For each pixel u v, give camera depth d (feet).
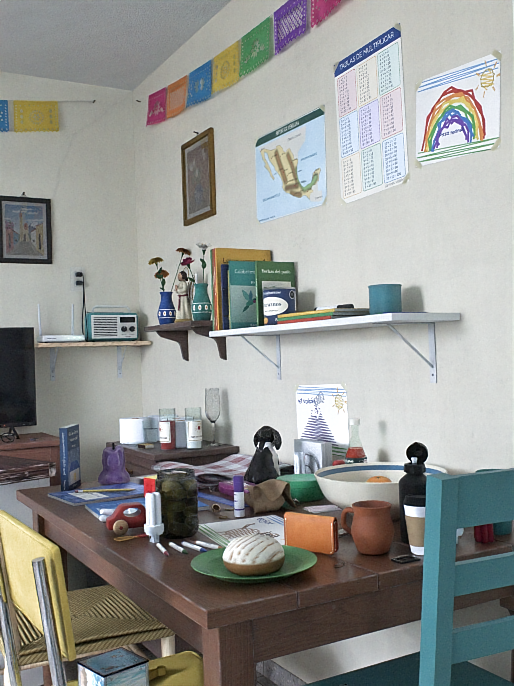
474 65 5.792
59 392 11.456
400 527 5.005
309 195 7.804
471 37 5.817
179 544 5.132
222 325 8.121
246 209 8.983
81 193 11.721
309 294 7.850
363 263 7.051
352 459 6.624
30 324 11.276
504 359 5.604
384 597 4.551
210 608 3.800
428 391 6.323
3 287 11.101
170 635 6.409
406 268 6.530
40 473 8.196
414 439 6.487
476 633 3.991
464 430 5.973
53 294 11.458
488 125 5.684
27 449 9.912
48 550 4.049
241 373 9.178
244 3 8.919
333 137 7.422
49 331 11.411
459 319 5.977
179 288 9.803
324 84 7.535
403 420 6.606
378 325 6.573
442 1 6.080
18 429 11.142
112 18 9.576
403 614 4.619
